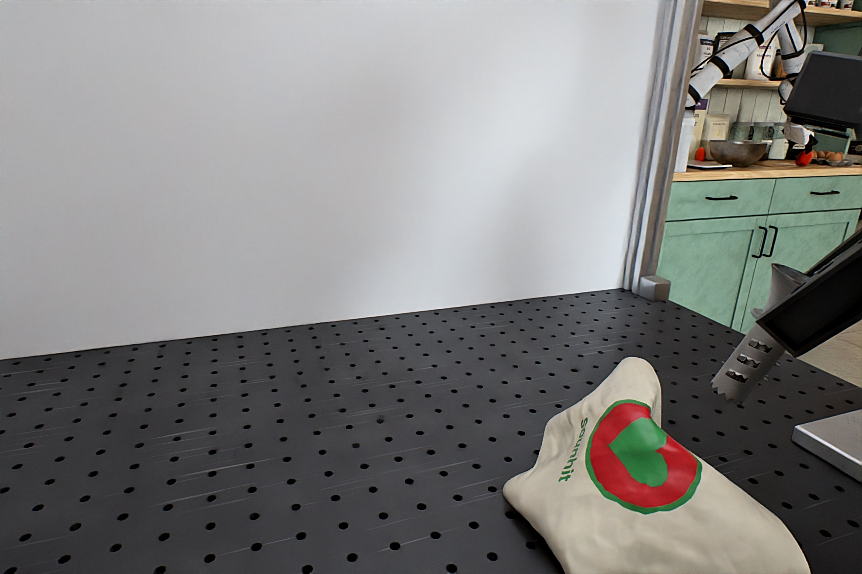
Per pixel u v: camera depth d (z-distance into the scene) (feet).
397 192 1.973
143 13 1.540
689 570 0.894
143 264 1.754
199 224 1.773
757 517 0.916
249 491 1.173
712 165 7.028
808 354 8.561
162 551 1.003
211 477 1.199
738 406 1.543
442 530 1.067
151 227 1.726
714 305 7.724
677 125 2.190
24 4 1.444
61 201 1.618
